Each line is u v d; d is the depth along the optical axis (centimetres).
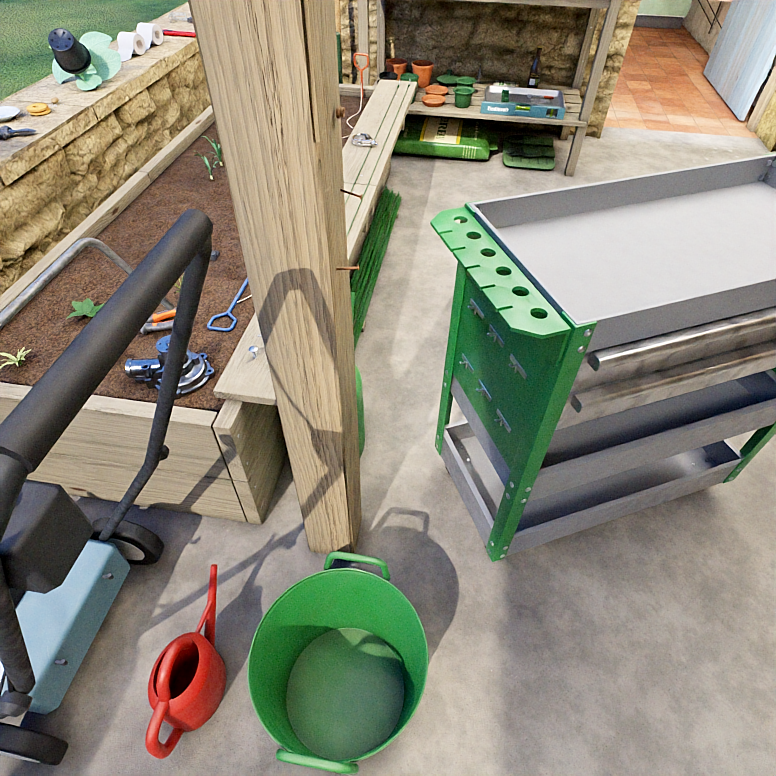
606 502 121.4
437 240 227.4
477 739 103.1
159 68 199.4
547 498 131.7
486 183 264.7
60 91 176.7
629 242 93.2
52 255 145.2
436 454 149.8
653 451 106.6
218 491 124.2
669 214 100.3
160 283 39.8
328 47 55.0
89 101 171.0
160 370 113.5
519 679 110.5
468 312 101.3
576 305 80.7
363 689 108.3
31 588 37.8
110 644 113.9
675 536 133.4
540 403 81.9
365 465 146.9
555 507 130.0
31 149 146.3
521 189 260.9
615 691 109.2
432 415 159.6
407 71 298.2
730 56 347.1
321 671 110.5
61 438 117.9
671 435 104.5
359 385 133.0
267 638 97.3
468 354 106.1
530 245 92.1
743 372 95.8
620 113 333.0
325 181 59.7
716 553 130.4
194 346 126.5
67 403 31.5
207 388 117.1
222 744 101.9
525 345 83.1
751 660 113.7
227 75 51.9
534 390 83.6
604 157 288.0
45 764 99.3
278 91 52.2
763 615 120.2
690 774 99.8
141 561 123.6
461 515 136.7
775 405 110.8
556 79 288.2
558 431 115.3
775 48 296.2
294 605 102.3
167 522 133.9
